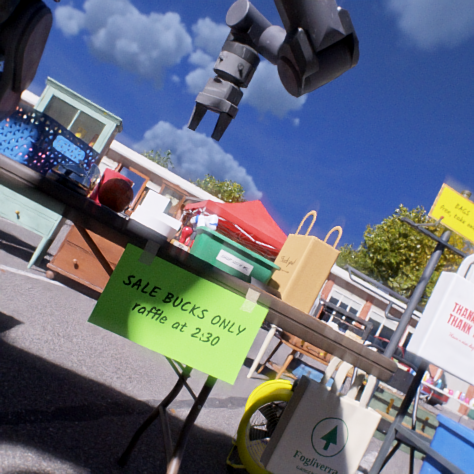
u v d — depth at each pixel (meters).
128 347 2.881
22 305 2.587
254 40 0.920
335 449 1.288
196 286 0.807
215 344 0.816
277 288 1.460
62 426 1.485
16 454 1.215
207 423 2.243
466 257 1.492
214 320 0.815
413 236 34.082
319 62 0.725
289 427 1.269
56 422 1.491
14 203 3.667
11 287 2.844
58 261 3.672
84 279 3.720
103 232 0.771
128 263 0.779
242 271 1.378
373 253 35.756
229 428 2.342
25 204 3.686
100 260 1.127
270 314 0.842
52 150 0.909
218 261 1.365
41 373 1.809
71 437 1.447
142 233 0.786
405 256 34.759
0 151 0.873
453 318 1.392
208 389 1.060
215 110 0.980
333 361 1.368
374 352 0.896
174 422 2.030
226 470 1.812
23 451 1.244
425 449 1.383
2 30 0.504
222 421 2.396
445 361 1.384
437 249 1.492
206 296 0.811
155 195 1.296
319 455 1.274
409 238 33.981
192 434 2.000
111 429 1.645
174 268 0.798
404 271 35.280
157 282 0.791
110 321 0.772
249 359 5.028
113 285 0.773
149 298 0.788
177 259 0.801
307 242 1.437
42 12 0.519
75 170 0.810
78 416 1.612
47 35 0.574
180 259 0.801
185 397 2.473
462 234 1.502
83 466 1.322
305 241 1.454
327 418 1.276
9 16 0.500
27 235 5.607
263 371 4.713
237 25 0.895
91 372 2.107
